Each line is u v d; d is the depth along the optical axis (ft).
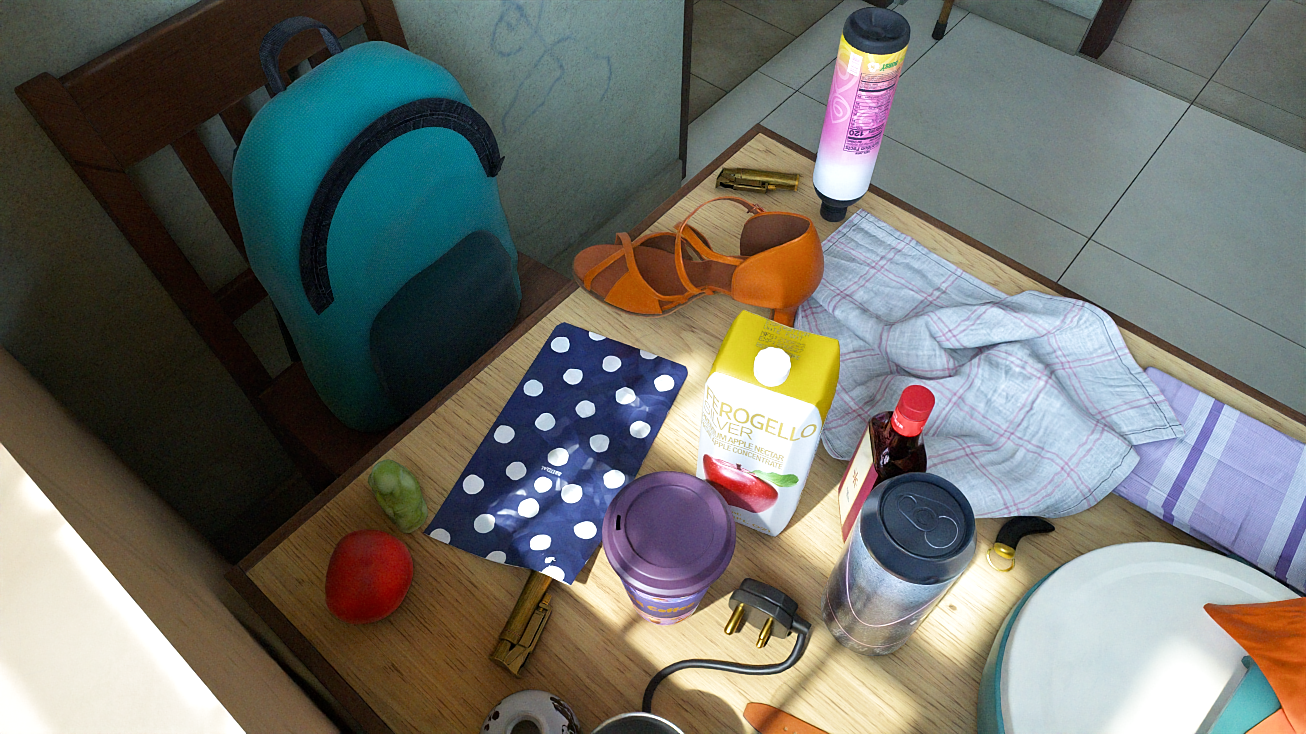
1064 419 2.210
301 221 2.593
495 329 3.563
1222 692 1.622
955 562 1.555
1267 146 6.608
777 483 1.870
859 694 1.927
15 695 0.979
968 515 1.592
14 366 2.658
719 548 1.719
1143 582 1.767
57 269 2.980
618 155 5.405
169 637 1.044
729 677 1.948
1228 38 7.396
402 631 2.006
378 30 3.286
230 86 2.950
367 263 2.850
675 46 5.236
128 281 3.218
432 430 2.316
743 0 7.703
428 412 2.349
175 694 0.980
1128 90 6.991
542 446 2.284
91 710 0.970
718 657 1.973
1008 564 2.103
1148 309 5.689
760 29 7.455
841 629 1.911
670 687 1.935
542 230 5.197
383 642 1.991
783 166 2.910
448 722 1.891
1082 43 7.194
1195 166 6.478
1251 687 1.552
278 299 2.944
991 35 7.413
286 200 2.552
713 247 2.698
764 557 2.112
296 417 3.520
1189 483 2.166
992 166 6.473
